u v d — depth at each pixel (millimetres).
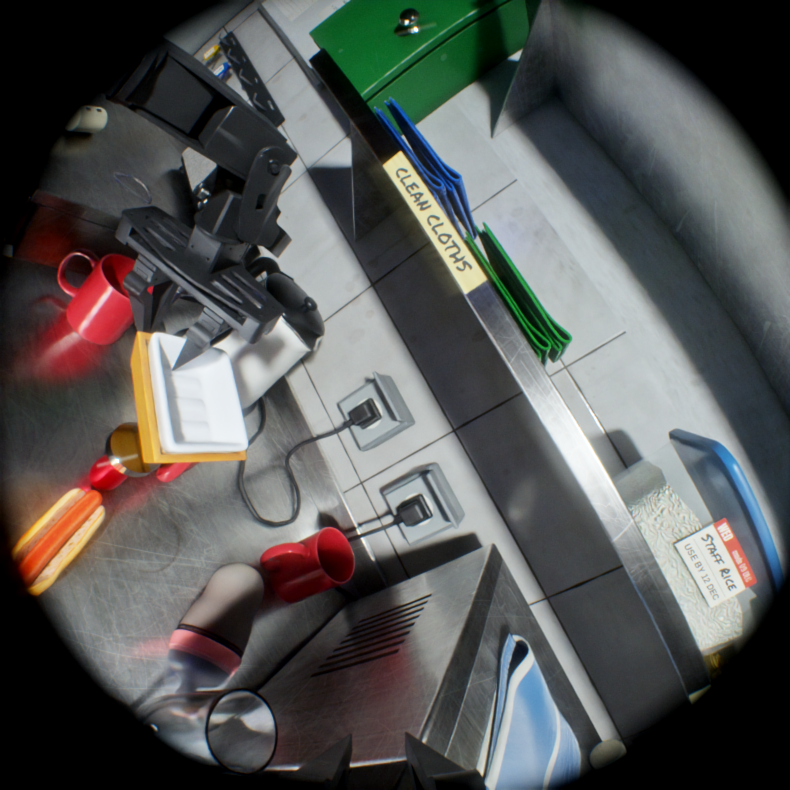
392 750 196
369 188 572
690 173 382
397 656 322
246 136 217
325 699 300
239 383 546
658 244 511
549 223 567
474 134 611
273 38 786
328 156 714
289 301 524
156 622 353
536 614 559
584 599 535
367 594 646
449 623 337
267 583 505
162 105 179
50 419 364
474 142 611
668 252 506
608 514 282
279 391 721
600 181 540
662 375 508
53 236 458
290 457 698
